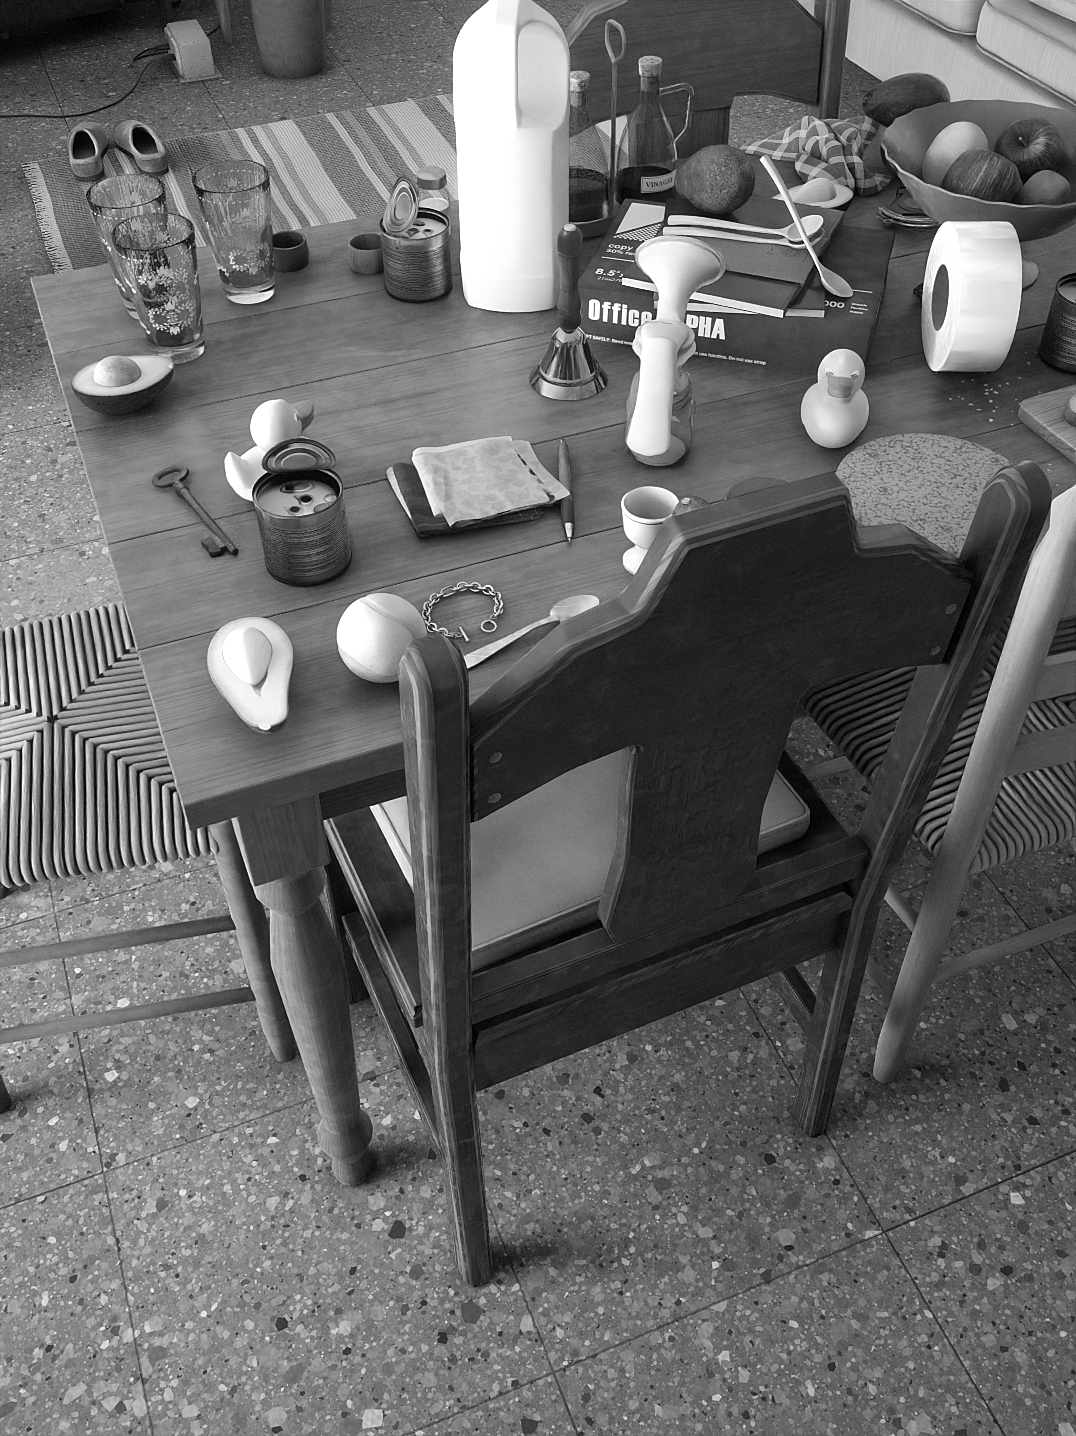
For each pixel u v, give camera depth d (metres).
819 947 1.368
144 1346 1.453
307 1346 1.452
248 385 1.388
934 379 1.388
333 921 1.616
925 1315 1.471
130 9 4.303
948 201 1.396
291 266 1.547
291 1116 1.638
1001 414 1.343
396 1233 1.537
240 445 1.313
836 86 1.796
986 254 1.292
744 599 0.880
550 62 1.349
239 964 1.791
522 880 1.275
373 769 1.045
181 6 4.319
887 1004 1.743
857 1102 1.647
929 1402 1.409
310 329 1.464
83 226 3.253
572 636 0.850
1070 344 1.372
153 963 1.793
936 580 0.959
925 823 1.390
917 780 1.157
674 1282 1.497
